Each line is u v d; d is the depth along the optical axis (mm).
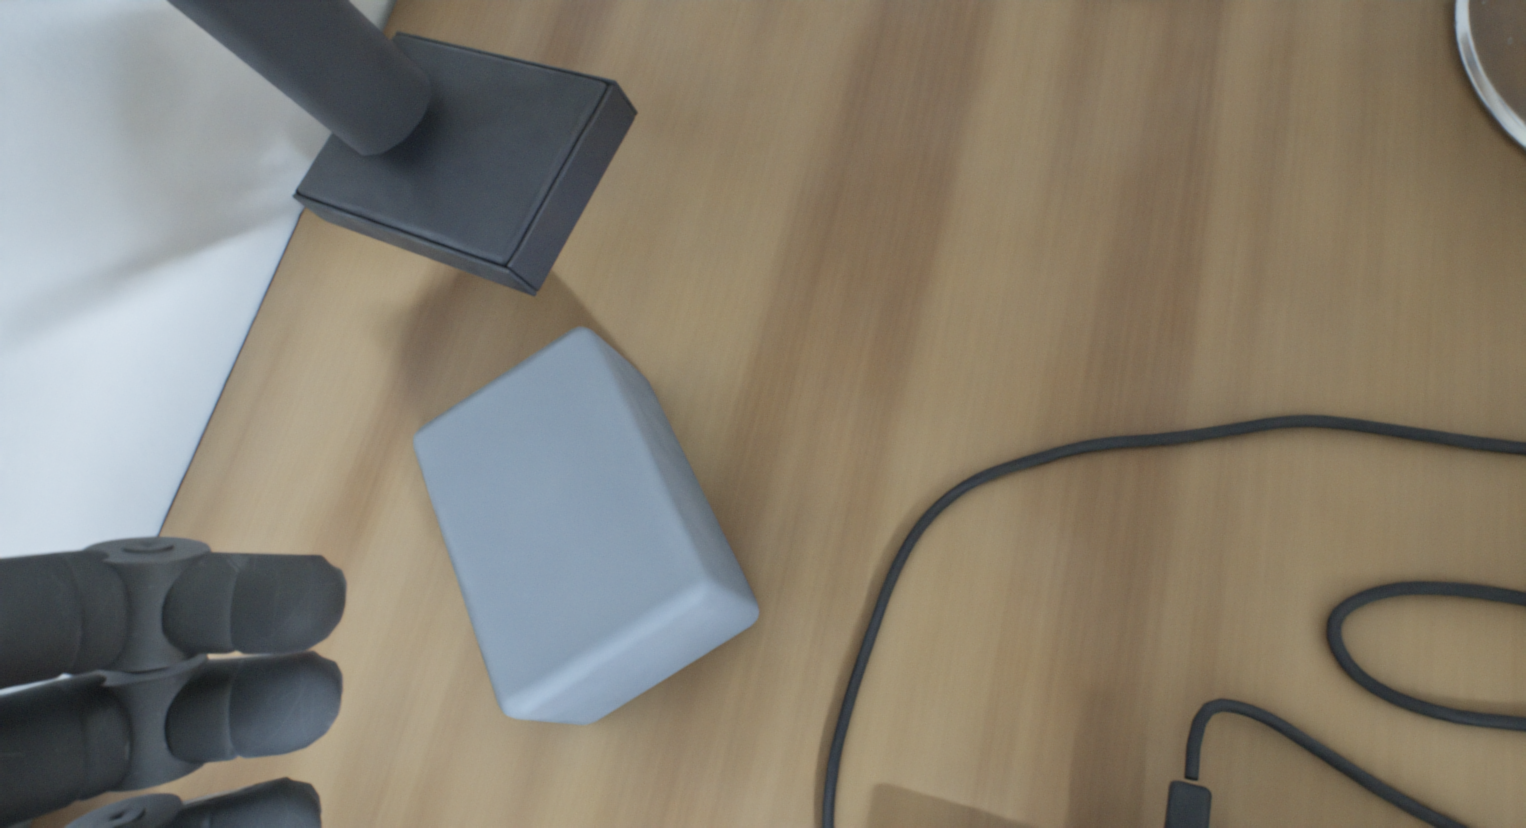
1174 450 280
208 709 124
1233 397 281
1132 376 292
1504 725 230
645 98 394
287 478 378
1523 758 230
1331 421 267
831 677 286
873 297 329
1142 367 292
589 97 315
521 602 268
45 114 335
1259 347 284
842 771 275
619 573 262
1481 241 276
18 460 340
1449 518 253
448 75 339
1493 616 242
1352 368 274
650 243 366
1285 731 243
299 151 433
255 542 371
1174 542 271
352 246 414
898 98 356
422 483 357
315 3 282
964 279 321
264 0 270
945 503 292
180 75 378
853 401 317
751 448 322
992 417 300
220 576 119
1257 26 322
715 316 345
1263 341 284
